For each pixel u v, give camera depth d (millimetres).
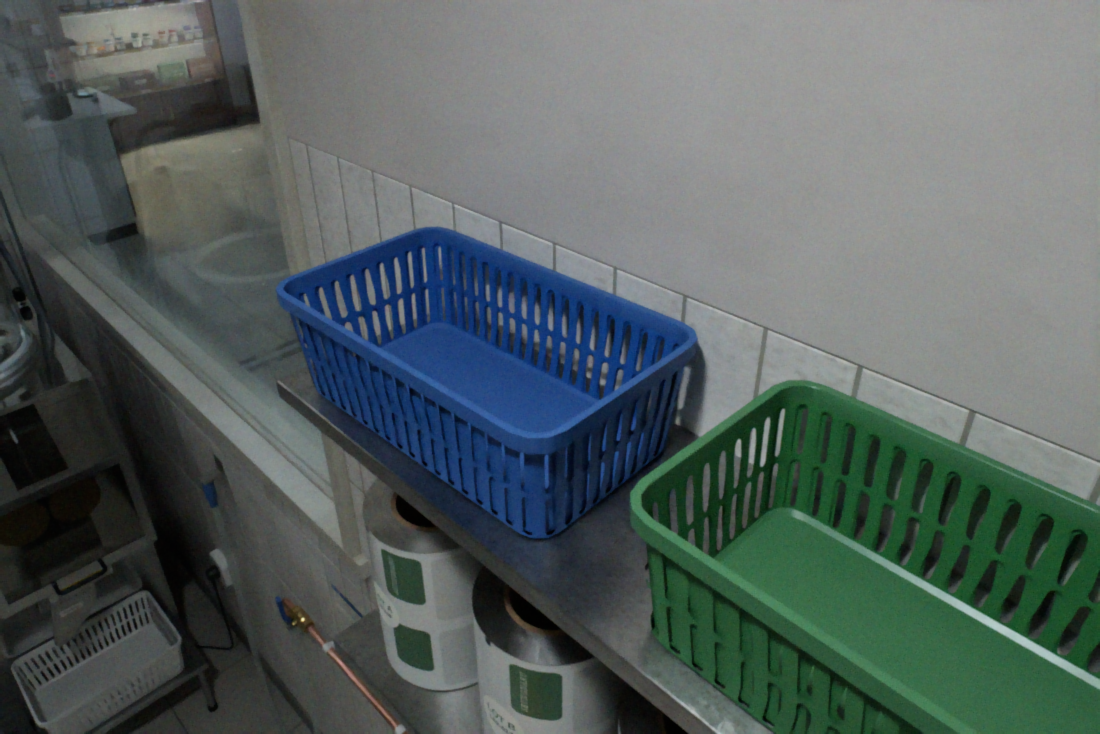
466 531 543
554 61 595
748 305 547
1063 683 430
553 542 531
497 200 706
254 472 1539
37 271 2599
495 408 658
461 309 755
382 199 849
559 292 654
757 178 505
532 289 676
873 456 518
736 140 506
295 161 964
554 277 653
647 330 600
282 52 889
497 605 668
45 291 2624
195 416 1780
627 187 588
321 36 818
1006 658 444
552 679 626
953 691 427
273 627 1989
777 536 528
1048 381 421
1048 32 365
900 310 467
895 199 445
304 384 700
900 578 495
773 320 536
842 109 449
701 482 470
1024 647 450
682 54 512
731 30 480
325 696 1857
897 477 511
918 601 479
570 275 672
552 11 578
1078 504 412
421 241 741
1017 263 411
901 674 437
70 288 2208
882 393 497
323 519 1384
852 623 467
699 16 493
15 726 2033
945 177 422
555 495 509
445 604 757
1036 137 384
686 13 499
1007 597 485
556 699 639
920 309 458
